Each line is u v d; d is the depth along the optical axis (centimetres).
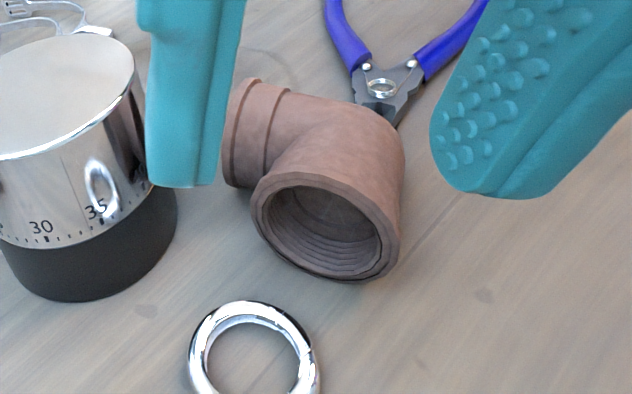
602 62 7.1
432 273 15.7
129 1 38.1
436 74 22.7
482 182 8.7
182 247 18.9
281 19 30.1
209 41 7.1
